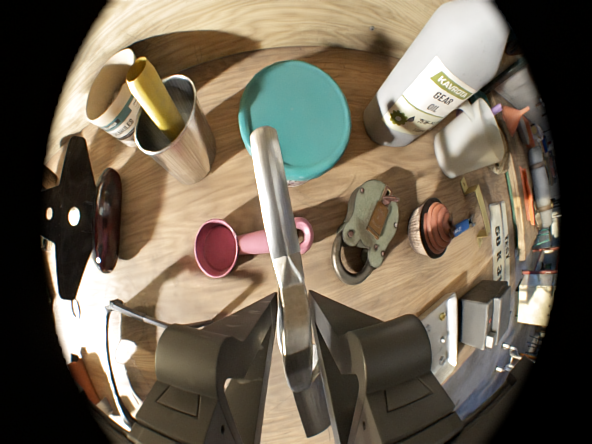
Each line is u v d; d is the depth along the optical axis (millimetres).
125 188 185
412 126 195
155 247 188
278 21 194
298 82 169
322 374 77
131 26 107
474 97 311
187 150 147
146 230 188
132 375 158
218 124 216
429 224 201
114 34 98
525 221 331
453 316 232
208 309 194
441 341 232
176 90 144
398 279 235
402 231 243
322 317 76
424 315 222
